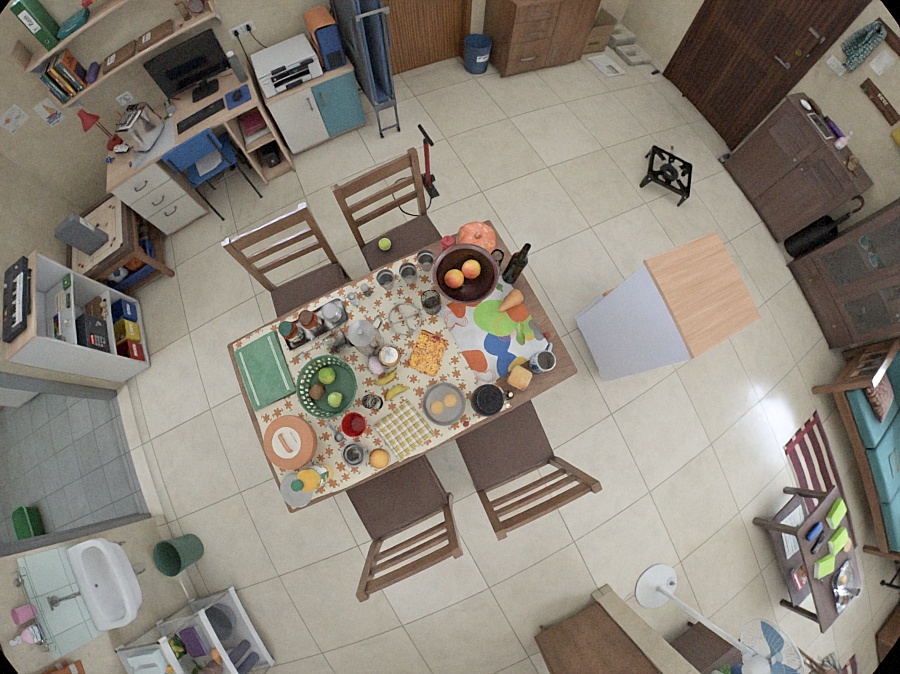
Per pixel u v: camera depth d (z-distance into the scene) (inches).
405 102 107.29
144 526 67.02
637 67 115.88
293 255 66.59
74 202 80.15
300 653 67.80
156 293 90.69
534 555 75.26
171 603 61.05
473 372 56.25
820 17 51.32
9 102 44.10
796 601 62.99
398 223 95.52
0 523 69.25
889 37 37.44
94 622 39.76
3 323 45.57
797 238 90.18
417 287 59.67
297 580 72.96
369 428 54.12
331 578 73.41
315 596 72.08
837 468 77.64
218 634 62.89
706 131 108.15
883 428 65.48
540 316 58.63
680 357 52.30
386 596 72.60
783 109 71.22
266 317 88.96
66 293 61.73
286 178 99.71
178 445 80.26
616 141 104.47
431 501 62.46
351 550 75.33
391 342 57.42
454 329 57.89
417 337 57.64
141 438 80.27
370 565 50.48
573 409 83.80
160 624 53.22
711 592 70.84
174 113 71.96
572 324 88.95
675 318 50.47
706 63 95.16
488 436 65.37
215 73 69.97
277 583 72.53
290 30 76.25
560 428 82.71
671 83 114.42
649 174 94.09
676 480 79.05
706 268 52.54
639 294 57.80
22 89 44.43
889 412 66.58
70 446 78.47
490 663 68.08
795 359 86.74
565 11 87.76
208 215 96.94
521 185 98.96
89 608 40.44
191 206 88.93
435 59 111.11
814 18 53.04
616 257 93.73
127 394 83.16
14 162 56.10
